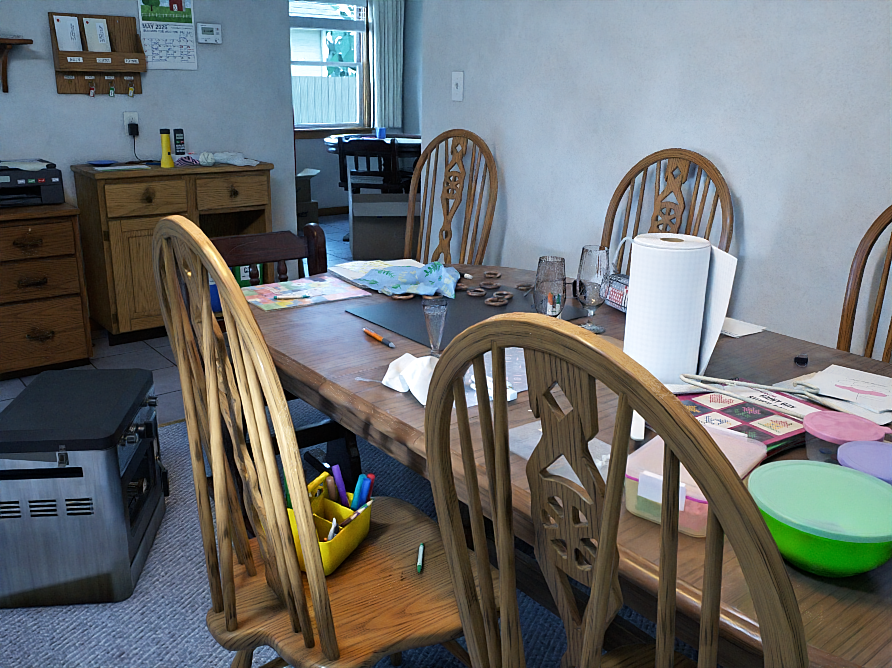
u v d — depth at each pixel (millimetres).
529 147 3065
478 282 2314
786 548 956
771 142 2310
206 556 1332
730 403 1415
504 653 837
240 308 1027
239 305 1028
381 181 6640
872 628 878
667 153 2490
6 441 1931
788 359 1727
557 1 2837
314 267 2660
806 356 1748
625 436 647
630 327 1531
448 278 2183
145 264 3943
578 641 823
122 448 2054
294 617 1300
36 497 1980
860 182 2136
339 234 6944
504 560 807
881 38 2036
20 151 3849
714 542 617
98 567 2055
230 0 4291
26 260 3428
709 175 2375
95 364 3776
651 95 2599
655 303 1476
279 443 1072
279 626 1328
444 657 1923
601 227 2855
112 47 3936
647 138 2639
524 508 1134
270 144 4630
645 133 2642
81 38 3870
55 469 1991
